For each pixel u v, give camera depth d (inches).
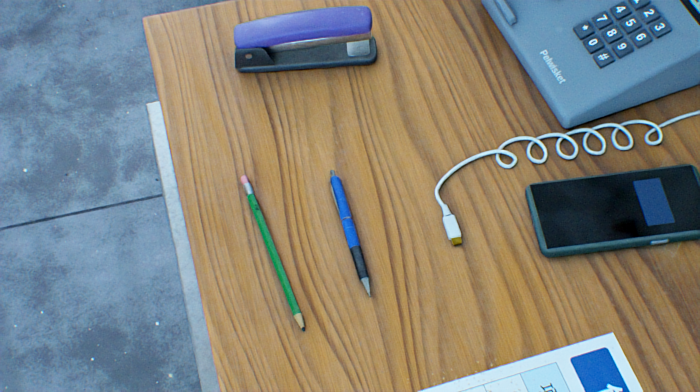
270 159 48.59
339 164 48.38
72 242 83.37
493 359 43.33
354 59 51.00
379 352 43.58
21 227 84.16
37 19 95.32
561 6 51.08
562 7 51.04
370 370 43.18
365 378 43.01
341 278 45.37
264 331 44.16
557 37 50.40
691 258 45.55
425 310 44.52
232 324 44.36
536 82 50.13
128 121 89.30
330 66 51.11
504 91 50.34
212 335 44.12
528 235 46.28
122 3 96.11
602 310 44.37
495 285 45.06
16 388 77.16
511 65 51.13
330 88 50.63
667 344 43.52
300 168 48.31
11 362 78.22
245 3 53.49
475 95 50.25
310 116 49.80
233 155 48.75
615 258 45.62
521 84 50.53
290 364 43.38
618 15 49.94
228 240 46.44
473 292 44.91
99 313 80.14
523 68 51.03
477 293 44.88
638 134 48.92
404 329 44.09
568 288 44.92
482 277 45.27
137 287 81.21
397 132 49.23
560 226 45.90
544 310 44.42
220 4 53.49
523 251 45.88
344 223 46.35
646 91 49.10
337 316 44.45
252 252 46.11
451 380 42.89
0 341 79.10
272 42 50.05
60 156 87.60
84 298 80.82
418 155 48.55
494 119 49.51
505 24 51.46
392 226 46.65
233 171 48.29
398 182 47.82
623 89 48.53
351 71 51.13
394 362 43.34
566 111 48.63
